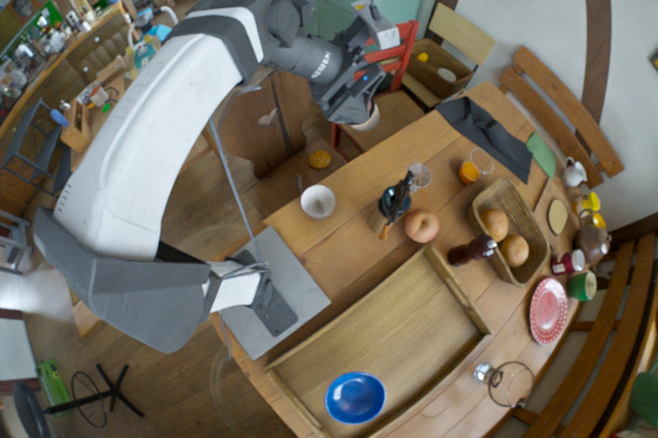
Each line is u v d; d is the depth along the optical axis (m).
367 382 0.413
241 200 1.407
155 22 2.357
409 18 1.090
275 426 1.027
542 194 0.590
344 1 0.956
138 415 0.947
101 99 0.718
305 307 0.512
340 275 0.543
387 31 0.196
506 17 0.666
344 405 0.399
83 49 1.032
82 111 0.673
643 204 0.452
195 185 1.443
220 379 1.105
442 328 0.494
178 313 0.147
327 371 0.473
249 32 0.134
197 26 0.112
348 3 0.949
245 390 1.091
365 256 0.555
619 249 0.645
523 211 0.529
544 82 0.707
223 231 1.353
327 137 1.529
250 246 0.551
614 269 0.617
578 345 0.598
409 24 0.703
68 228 0.080
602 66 0.393
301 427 0.436
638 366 0.201
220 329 0.506
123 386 1.036
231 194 1.419
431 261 0.530
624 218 0.595
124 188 0.096
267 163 0.884
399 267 0.518
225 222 1.369
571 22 0.398
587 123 0.605
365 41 0.236
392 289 0.524
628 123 0.402
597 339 0.486
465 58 1.062
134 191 0.104
